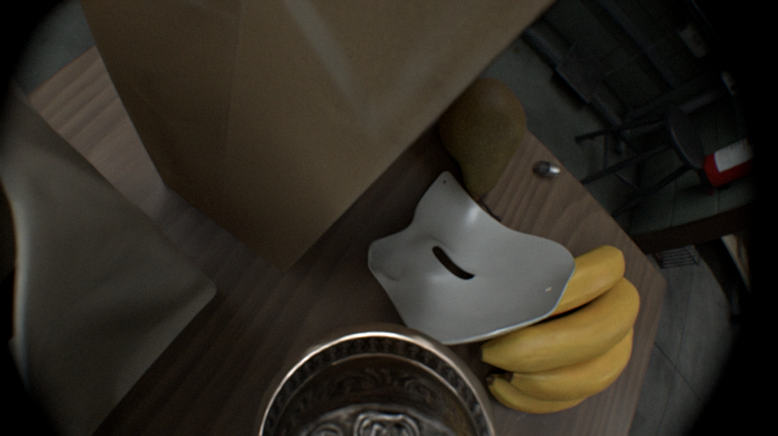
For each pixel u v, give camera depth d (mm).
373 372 98
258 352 227
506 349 228
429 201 310
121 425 184
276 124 102
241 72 101
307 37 70
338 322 252
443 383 108
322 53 70
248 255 243
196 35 94
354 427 70
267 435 108
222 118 127
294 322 241
